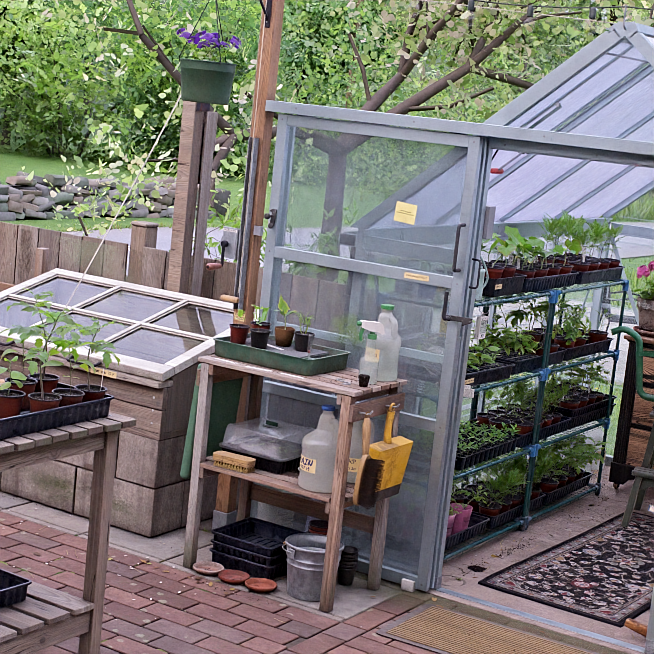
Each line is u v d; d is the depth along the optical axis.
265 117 5.481
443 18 11.544
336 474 4.934
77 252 7.010
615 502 6.855
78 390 4.003
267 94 5.467
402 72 11.978
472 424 6.052
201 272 6.505
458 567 5.636
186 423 5.665
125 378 5.553
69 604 4.117
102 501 4.099
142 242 6.811
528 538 6.126
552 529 6.297
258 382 5.476
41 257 6.821
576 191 6.698
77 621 4.112
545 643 4.908
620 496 6.975
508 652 4.791
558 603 5.319
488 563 5.732
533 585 5.505
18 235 7.206
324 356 5.313
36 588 4.215
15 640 3.902
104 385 5.657
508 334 5.979
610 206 7.392
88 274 6.984
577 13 11.434
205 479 5.846
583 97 5.424
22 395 3.870
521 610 5.229
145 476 5.583
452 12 11.496
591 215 7.364
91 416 4.013
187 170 6.339
